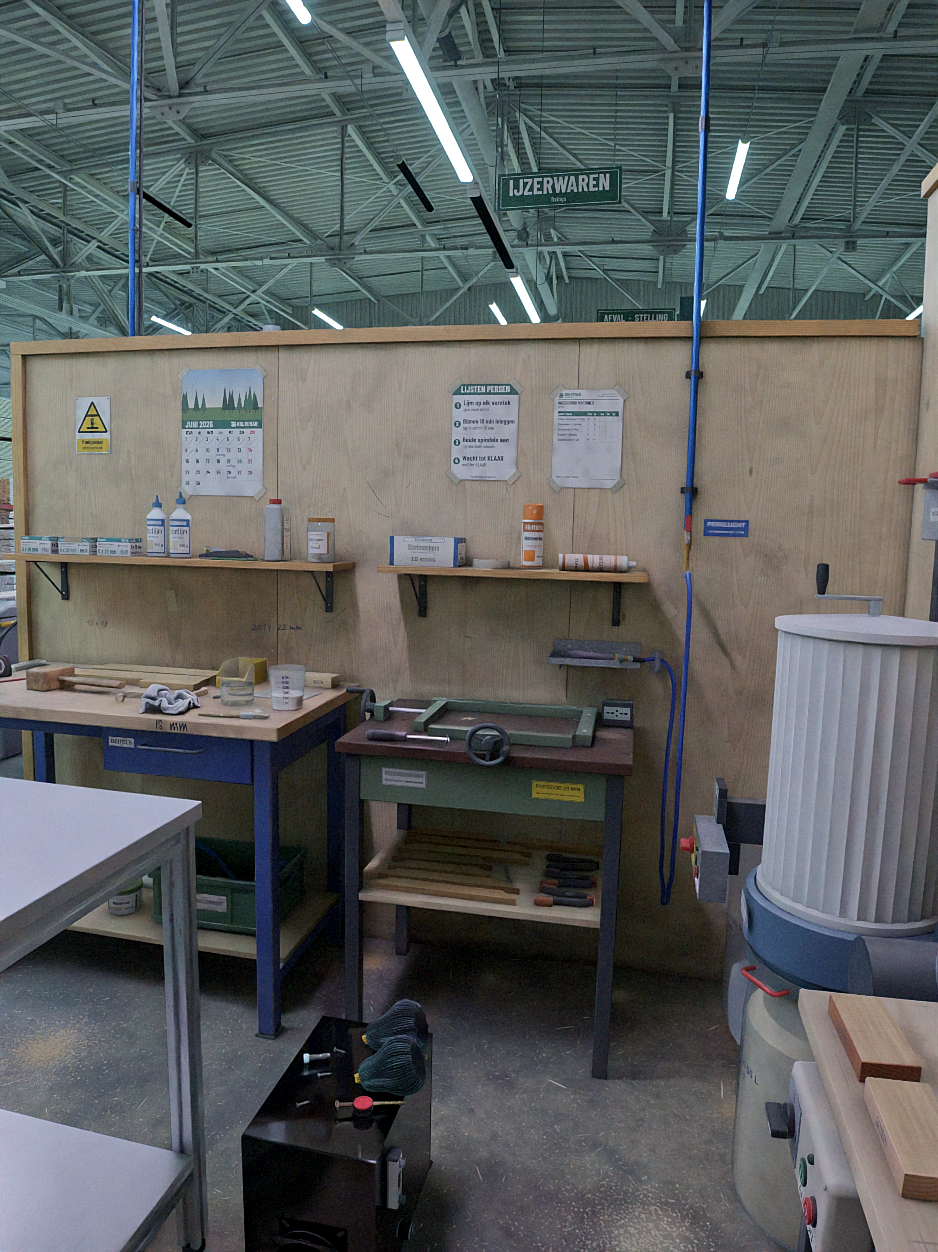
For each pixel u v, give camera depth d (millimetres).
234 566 2529
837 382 2312
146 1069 2053
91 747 2934
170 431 2742
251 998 2397
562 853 2464
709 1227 1608
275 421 2663
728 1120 1925
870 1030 994
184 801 1445
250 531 2721
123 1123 1855
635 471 2452
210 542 2754
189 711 2208
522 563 2456
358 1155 1352
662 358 2402
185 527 2629
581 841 2604
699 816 1950
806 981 1480
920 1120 832
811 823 1469
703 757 2499
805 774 1476
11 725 2280
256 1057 2123
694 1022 2332
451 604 2608
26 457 2864
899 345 2268
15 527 2881
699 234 2302
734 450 2388
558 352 2460
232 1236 1558
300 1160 1370
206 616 2786
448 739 2085
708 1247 1559
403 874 2241
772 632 2420
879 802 1403
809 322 2291
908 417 2283
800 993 1134
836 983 1427
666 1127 1900
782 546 2389
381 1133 1410
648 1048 2207
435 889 2152
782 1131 970
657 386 2413
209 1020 2278
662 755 2524
